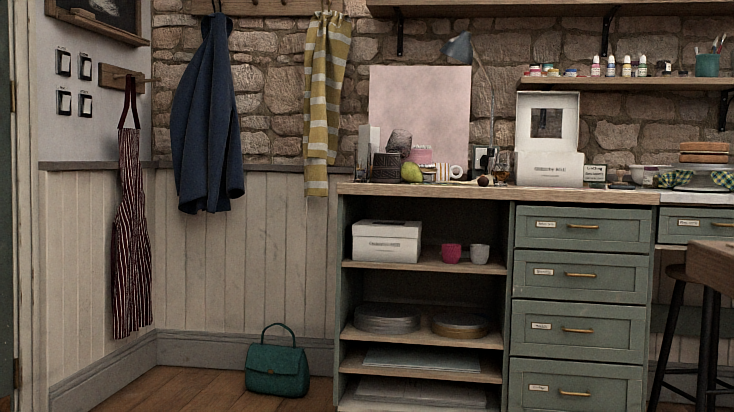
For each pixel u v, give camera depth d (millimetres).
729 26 2801
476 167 2770
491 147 2654
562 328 2271
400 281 2962
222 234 3104
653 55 2846
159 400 2730
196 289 3141
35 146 2287
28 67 2249
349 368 2427
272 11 3015
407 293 2962
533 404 2331
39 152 2342
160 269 3158
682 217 2219
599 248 2256
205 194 2858
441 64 2971
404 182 2523
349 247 2570
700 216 2206
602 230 2256
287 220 3058
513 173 2876
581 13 2792
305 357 2810
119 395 2777
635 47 2854
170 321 3170
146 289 2933
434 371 2416
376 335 2420
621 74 2873
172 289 3157
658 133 2867
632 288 2257
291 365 2770
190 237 3126
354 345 2717
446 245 2470
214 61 2937
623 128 2881
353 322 2598
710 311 2332
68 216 2447
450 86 2812
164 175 3121
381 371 2412
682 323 2797
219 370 3118
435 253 2673
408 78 2833
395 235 2407
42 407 2378
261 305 3104
